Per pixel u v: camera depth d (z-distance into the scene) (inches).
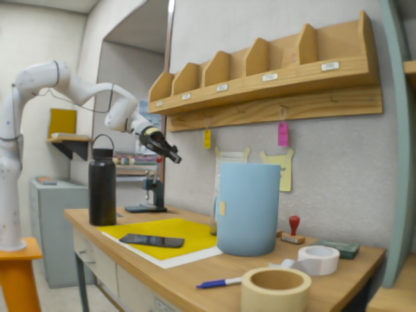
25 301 27.64
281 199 32.37
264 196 22.95
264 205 22.96
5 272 26.62
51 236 74.73
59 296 69.12
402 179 13.80
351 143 25.96
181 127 46.42
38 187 73.02
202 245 25.89
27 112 93.87
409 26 19.47
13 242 28.61
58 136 77.57
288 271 14.57
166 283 16.86
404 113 13.74
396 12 16.58
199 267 20.15
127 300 22.77
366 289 21.55
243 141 37.25
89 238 28.15
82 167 92.27
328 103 27.24
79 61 107.73
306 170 30.00
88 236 28.42
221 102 36.99
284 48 31.98
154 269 19.20
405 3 19.29
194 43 46.08
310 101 28.92
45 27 95.51
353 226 25.23
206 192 42.43
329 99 27.14
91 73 90.81
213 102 37.16
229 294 15.53
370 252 21.32
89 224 30.99
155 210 42.21
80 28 106.72
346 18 25.64
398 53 13.74
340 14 26.15
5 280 26.55
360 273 17.00
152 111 45.70
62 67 29.99
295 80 25.75
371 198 23.97
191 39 46.79
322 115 27.80
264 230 22.99
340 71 22.07
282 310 11.62
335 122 27.40
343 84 24.45
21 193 92.27
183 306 14.98
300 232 30.07
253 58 31.63
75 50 106.28
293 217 26.76
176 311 16.86
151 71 97.19
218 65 37.62
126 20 71.32
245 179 22.93
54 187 76.82
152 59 97.28
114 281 24.93
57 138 77.36
